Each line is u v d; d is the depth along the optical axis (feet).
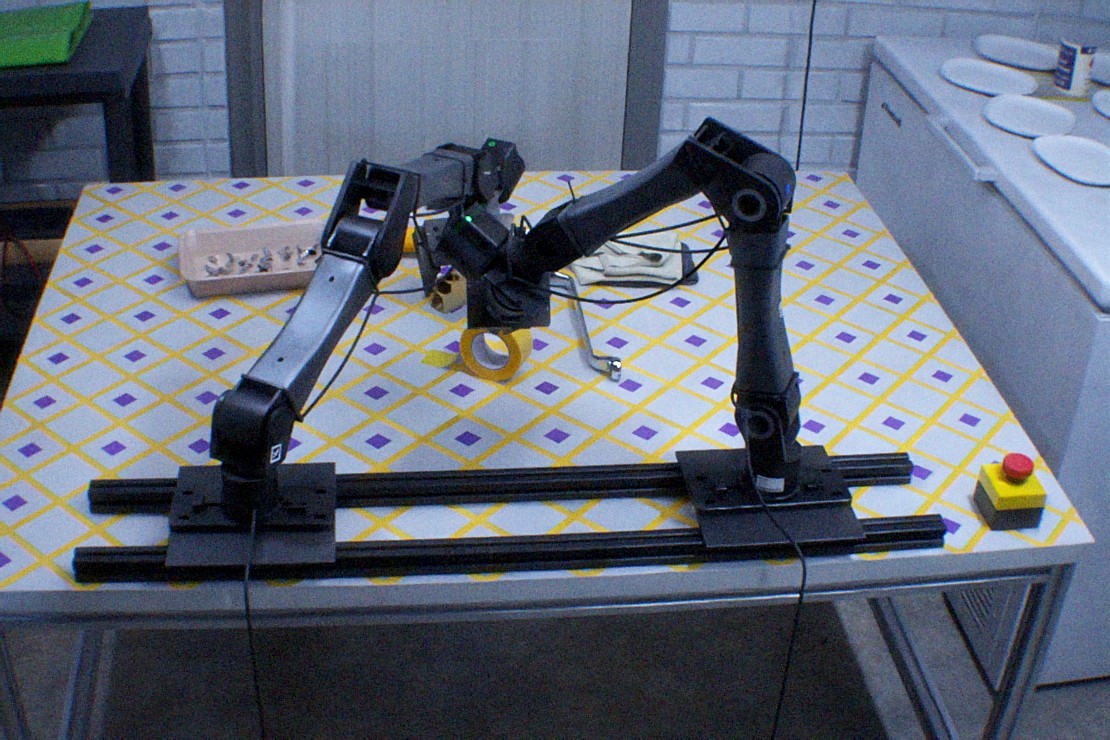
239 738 7.661
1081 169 7.814
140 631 8.343
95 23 8.692
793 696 8.154
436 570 5.259
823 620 8.736
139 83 9.271
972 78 9.010
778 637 8.592
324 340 5.318
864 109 10.295
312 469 5.592
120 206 7.812
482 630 8.548
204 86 9.575
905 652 7.444
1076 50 8.754
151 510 5.484
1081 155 8.000
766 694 8.164
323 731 7.756
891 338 6.912
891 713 8.043
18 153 9.629
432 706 7.977
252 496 5.181
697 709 8.045
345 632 8.465
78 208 7.780
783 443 5.320
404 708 7.951
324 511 5.315
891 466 5.818
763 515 5.468
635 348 6.719
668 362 6.626
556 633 8.555
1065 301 7.162
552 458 5.940
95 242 7.429
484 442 6.016
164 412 6.091
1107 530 7.553
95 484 5.463
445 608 5.387
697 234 7.773
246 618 5.276
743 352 5.231
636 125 10.148
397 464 5.854
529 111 9.978
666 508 5.683
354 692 8.036
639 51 9.854
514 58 9.756
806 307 7.134
